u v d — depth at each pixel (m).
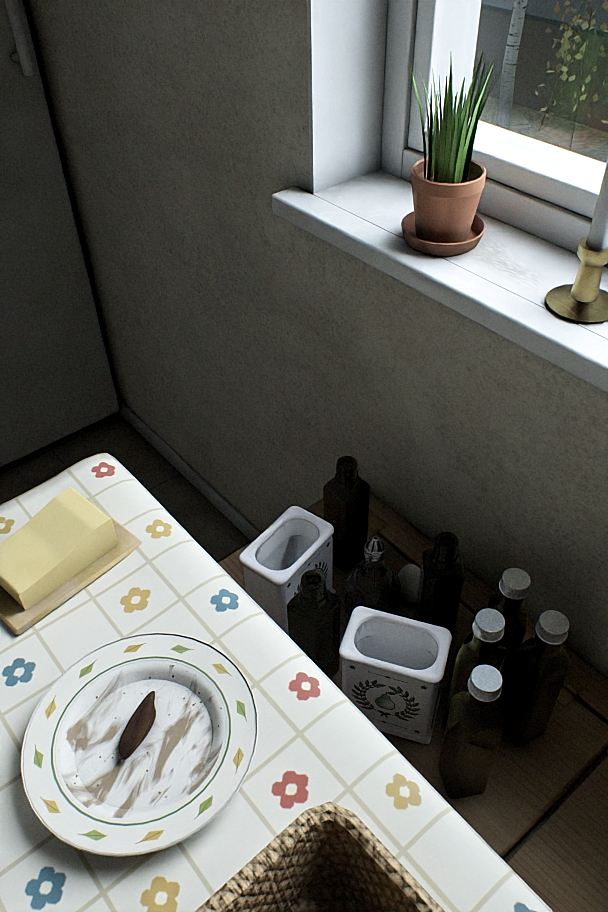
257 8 0.948
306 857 0.530
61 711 0.640
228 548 1.759
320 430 1.300
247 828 0.582
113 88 1.327
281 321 1.239
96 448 2.021
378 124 1.035
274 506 1.594
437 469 1.088
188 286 1.446
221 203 1.220
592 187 0.858
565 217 0.880
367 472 1.241
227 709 0.639
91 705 0.653
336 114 0.980
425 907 0.484
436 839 0.568
